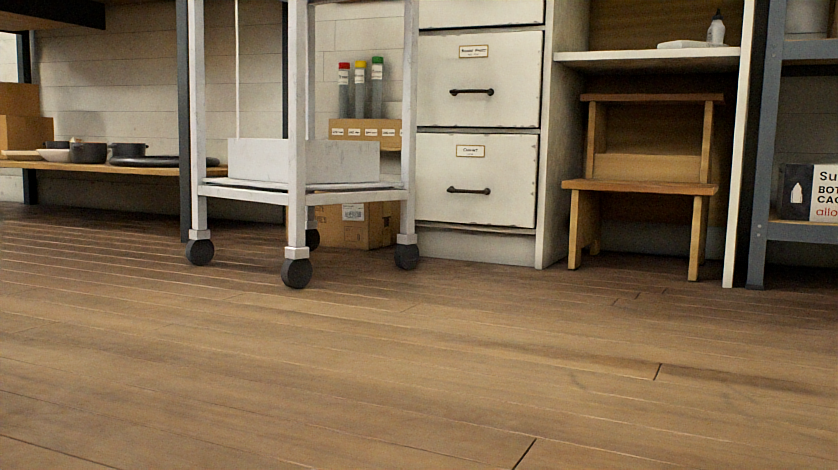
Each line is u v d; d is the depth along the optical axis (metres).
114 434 0.771
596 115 1.943
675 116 2.061
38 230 2.384
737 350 1.147
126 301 1.392
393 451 0.745
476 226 1.908
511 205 1.842
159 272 1.696
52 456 0.715
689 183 1.842
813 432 0.820
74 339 1.126
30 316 1.261
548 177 1.836
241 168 1.747
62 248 2.020
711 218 2.049
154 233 2.375
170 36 2.857
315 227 2.056
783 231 1.609
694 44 1.685
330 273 1.731
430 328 1.241
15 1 2.555
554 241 1.944
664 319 1.344
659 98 1.848
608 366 1.049
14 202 3.331
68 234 2.305
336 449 0.746
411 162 1.766
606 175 1.944
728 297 1.556
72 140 2.734
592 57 1.753
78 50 3.080
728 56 1.633
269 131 2.703
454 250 1.975
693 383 0.981
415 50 1.736
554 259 1.959
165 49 2.875
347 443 0.762
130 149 2.627
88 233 2.340
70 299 1.398
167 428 0.790
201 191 1.756
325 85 2.578
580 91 2.093
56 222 2.611
